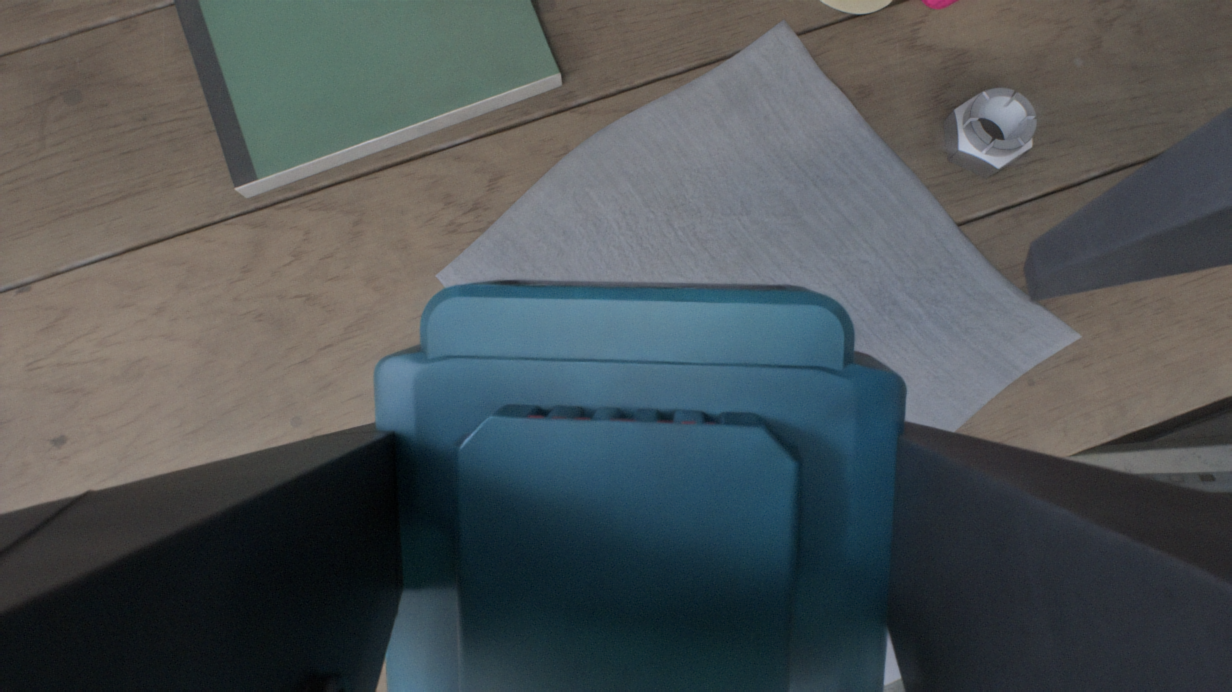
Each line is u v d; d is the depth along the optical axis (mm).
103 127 454
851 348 94
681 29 469
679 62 465
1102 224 86
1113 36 471
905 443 93
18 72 459
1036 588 62
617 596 93
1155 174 81
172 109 456
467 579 95
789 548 90
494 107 455
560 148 455
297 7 453
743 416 93
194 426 424
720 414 95
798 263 443
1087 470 73
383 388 101
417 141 454
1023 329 438
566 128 457
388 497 99
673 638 93
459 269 440
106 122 454
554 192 449
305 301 437
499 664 97
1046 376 434
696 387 95
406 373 99
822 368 94
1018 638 65
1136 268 92
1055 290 98
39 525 55
